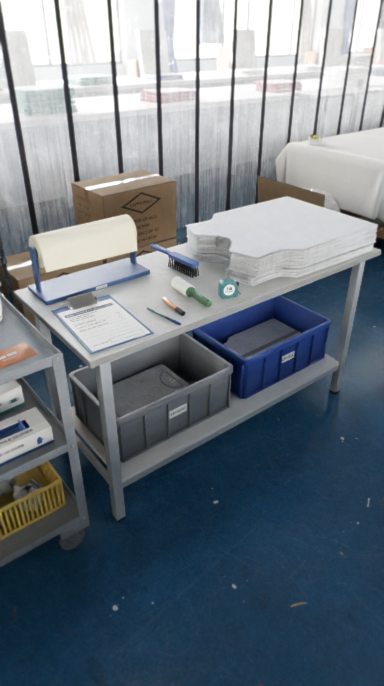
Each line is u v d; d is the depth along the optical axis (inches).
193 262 80.39
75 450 65.36
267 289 77.62
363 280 156.08
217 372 84.88
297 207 97.57
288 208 97.03
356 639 64.72
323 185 170.57
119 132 152.06
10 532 69.80
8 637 64.88
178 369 100.27
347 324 98.82
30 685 60.16
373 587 70.72
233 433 97.41
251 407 91.26
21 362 57.92
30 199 143.95
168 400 79.24
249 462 90.94
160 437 82.77
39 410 71.44
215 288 77.89
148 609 68.01
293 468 89.72
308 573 72.52
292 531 78.54
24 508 72.62
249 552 75.40
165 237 141.16
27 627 65.96
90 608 68.12
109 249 76.95
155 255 89.05
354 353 121.27
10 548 68.29
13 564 73.67
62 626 66.07
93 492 85.05
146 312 71.34
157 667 61.87
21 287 120.45
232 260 79.66
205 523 79.78
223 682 60.46
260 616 67.23
